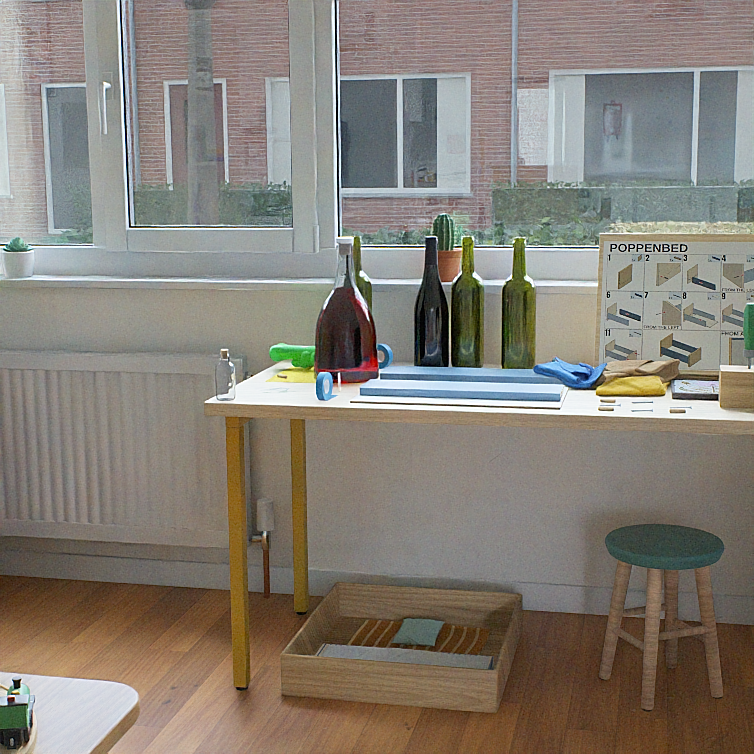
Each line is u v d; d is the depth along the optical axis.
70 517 3.276
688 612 3.018
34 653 2.865
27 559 3.389
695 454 2.966
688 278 2.733
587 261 3.046
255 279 3.155
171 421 3.172
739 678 2.687
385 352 2.883
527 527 3.084
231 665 2.785
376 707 2.562
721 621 3.004
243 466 2.585
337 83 3.133
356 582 3.192
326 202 3.164
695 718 2.497
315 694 2.606
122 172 3.246
